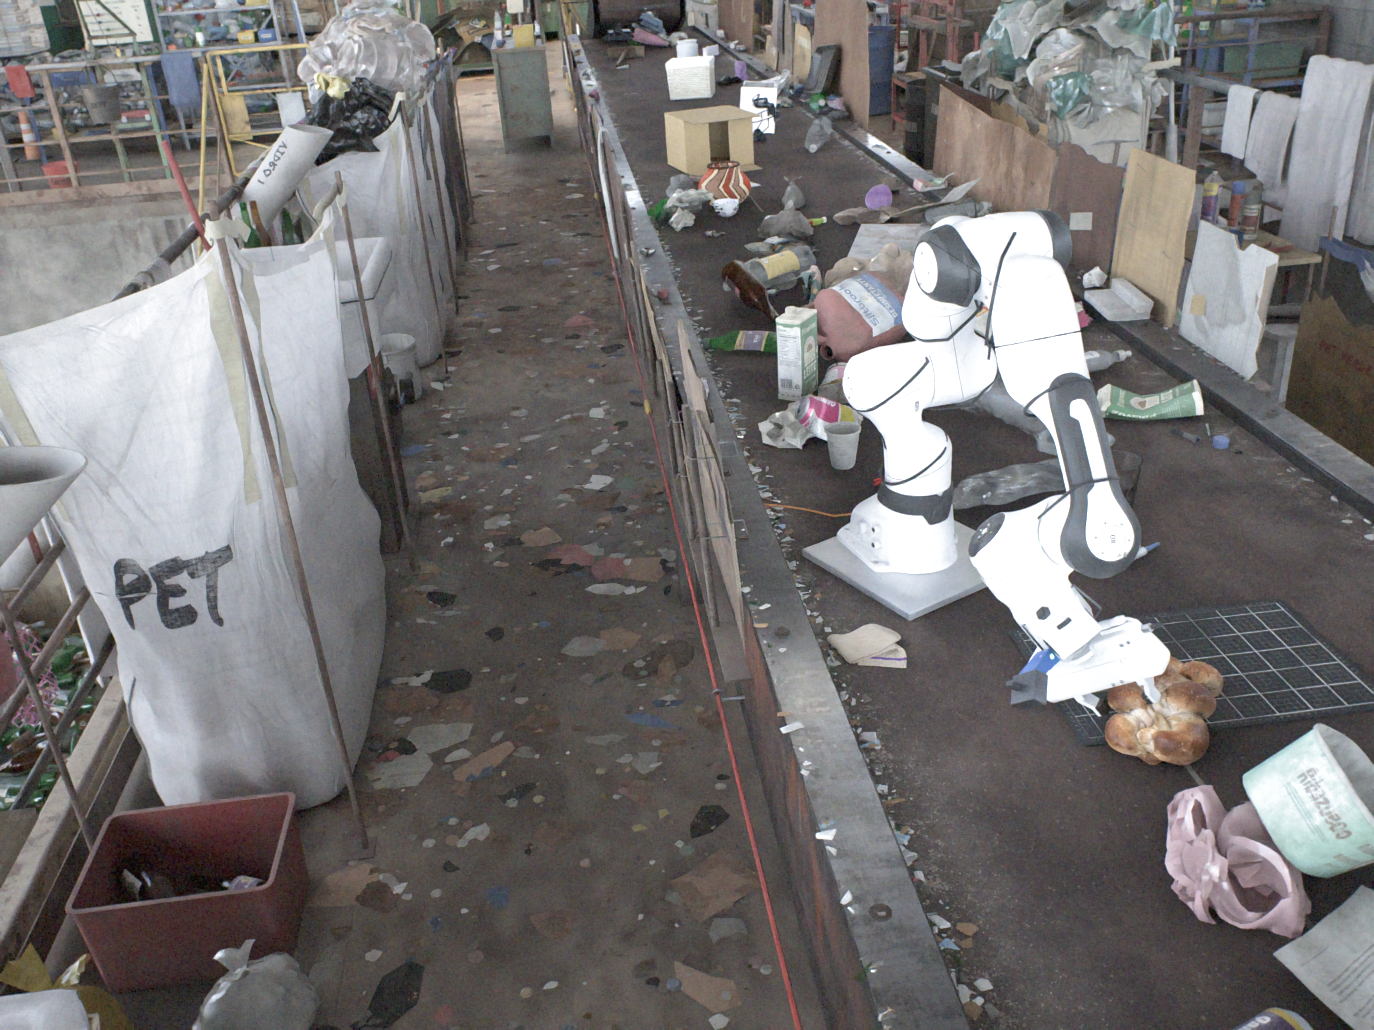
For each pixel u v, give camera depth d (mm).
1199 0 9382
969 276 1616
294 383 2693
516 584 3870
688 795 2908
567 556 4006
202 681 2643
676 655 3447
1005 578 1603
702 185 4608
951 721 1732
